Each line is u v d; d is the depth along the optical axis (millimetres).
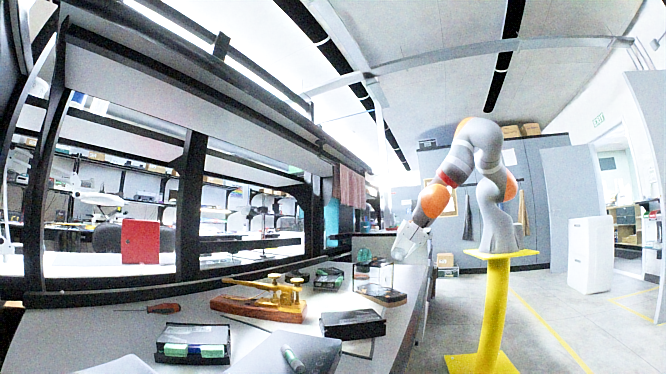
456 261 3171
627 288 649
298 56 2136
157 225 813
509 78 1978
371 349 271
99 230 1564
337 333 303
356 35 1803
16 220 1093
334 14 1382
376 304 468
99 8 138
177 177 3269
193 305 420
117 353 175
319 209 1191
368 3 1402
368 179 8039
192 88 346
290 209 6737
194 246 619
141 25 198
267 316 383
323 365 206
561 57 1271
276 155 839
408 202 5465
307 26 1635
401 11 1439
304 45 1965
